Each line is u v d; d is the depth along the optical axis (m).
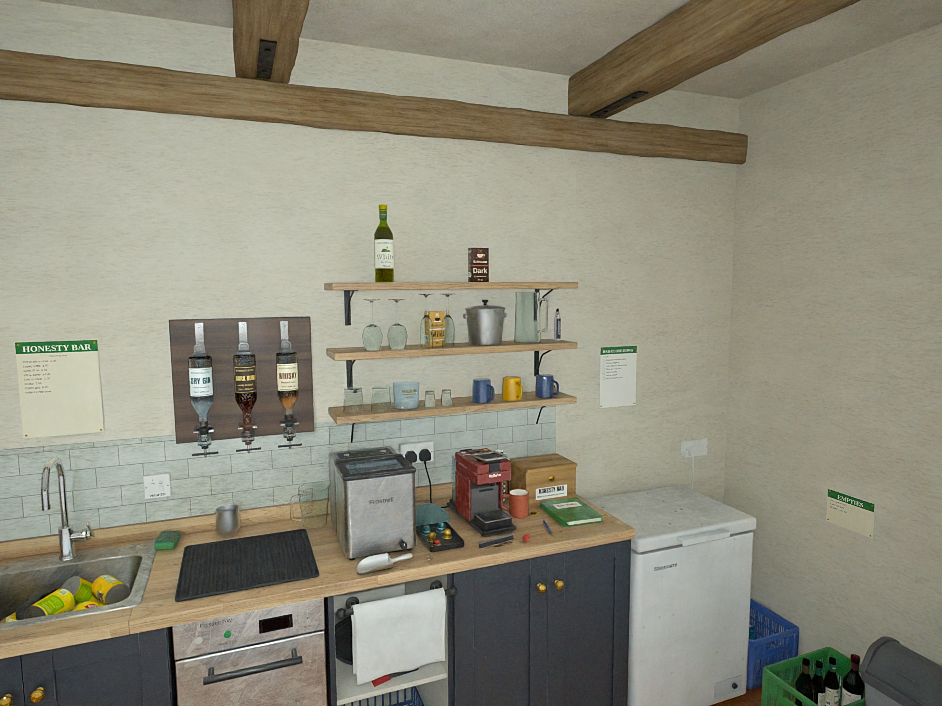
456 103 2.431
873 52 2.398
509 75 2.573
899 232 2.336
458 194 2.541
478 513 2.293
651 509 2.662
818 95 2.629
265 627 1.847
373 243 2.430
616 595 2.302
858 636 2.570
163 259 2.160
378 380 2.493
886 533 2.437
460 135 2.456
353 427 2.423
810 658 2.610
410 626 1.893
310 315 2.367
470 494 2.296
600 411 2.911
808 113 2.678
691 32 1.964
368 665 1.859
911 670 2.134
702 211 3.018
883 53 2.362
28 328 2.032
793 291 2.791
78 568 2.023
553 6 2.018
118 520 2.182
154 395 2.192
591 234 2.796
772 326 2.909
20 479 2.059
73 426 2.099
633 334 2.937
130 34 2.056
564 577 2.206
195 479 2.263
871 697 2.220
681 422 3.100
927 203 2.238
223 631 1.804
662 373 3.025
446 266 2.553
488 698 2.147
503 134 2.522
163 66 2.101
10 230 1.987
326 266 2.371
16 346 2.016
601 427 2.922
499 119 2.505
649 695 2.441
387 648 1.873
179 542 2.183
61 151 2.017
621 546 2.288
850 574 2.591
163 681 1.733
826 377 2.654
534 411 2.768
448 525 2.279
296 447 2.389
